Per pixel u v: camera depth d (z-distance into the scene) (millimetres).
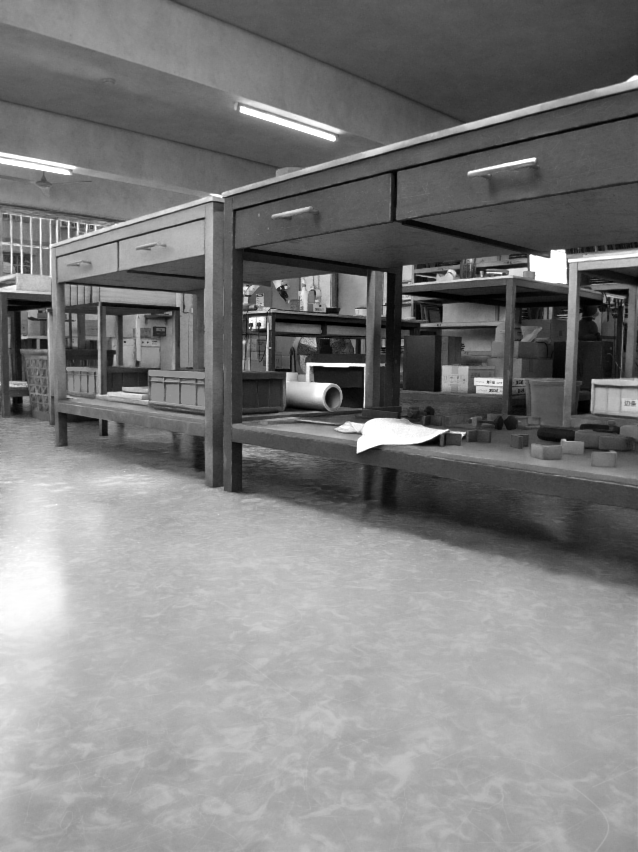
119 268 2361
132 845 524
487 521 1632
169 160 8541
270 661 865
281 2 5086
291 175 1661
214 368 1974
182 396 2223
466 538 1475
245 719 722
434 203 1364
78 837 531
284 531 1517
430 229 1528
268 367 5291
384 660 872
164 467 2355
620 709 744
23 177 9333
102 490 1939
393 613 1035
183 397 2219
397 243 1766
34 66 6232
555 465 1231
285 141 8548
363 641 931
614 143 1089
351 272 2384
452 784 611
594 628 977
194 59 5249
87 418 3931
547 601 1090
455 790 602
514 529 1557
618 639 937
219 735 690
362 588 1147
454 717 730
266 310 5220
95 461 2462
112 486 2001
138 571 1218
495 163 1255
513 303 3801
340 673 834
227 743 675
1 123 7104
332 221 1580
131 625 972
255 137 8398
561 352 4999
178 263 2205
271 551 1360
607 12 5075
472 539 1467
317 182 1603
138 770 625
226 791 597
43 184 8590
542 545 1423
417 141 1374
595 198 1219
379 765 641
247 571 1230
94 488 1966
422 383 4376
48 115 7441
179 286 2948
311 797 591
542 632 964
